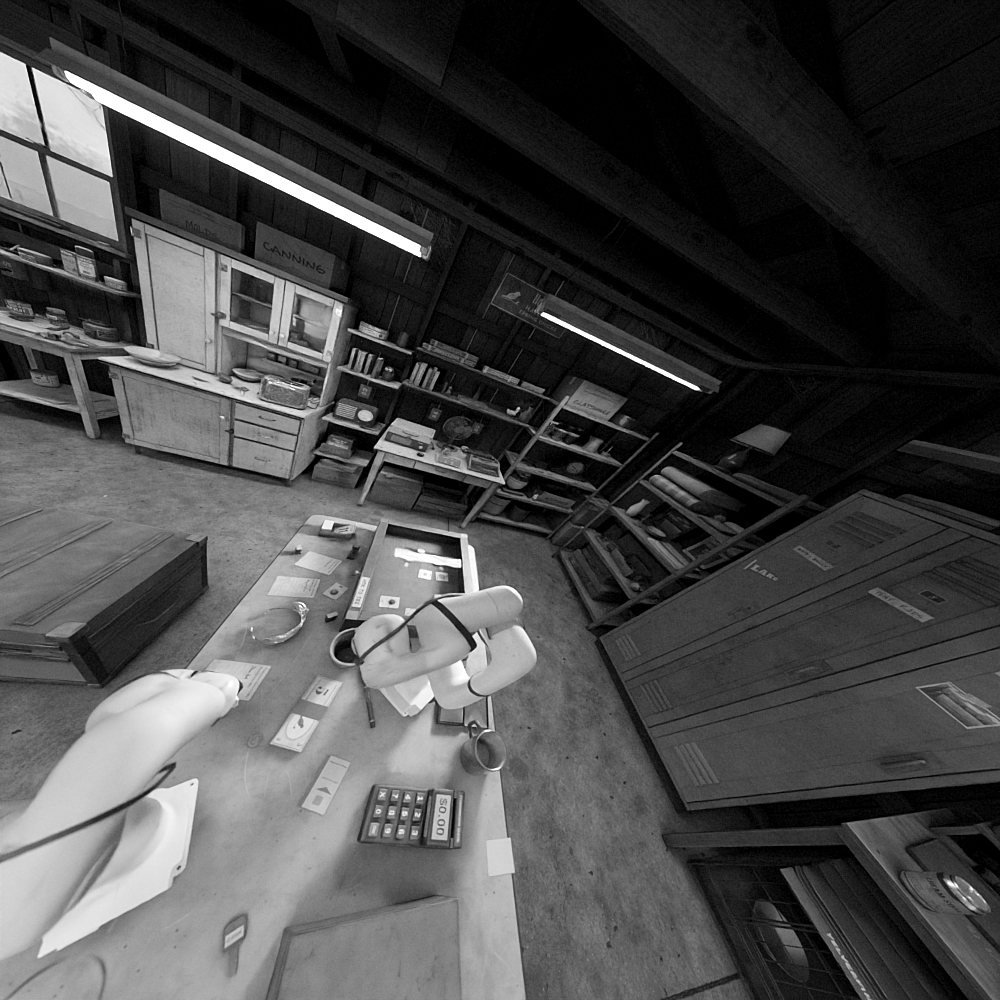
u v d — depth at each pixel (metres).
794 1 0.946
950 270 0.987
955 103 0.940
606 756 1.430
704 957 0.978
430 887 0.517
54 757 0.868
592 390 2.163
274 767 0.576
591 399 2.211
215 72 1.393
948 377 1.429
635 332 2.341
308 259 1.652
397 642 0.445
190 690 0.362
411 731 0.708
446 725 0.745
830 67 1.036
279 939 0.429
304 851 0.503
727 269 1.407
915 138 1.048
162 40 1.330
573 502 2.916
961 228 1.147
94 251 1.831
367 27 0.922
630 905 1.022
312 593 0.933
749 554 1.469
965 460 0.966
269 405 1.892
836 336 1.646
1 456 1.691
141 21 1.340
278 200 1.739
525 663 0.524
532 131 1.088
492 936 0.496
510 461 2.610
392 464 3.023
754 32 0.657
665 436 2.869
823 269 1.611
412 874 0.523
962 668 0.878
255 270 1.652
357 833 0.541
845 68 1.029
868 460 1.554
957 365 1.464
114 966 0.376
